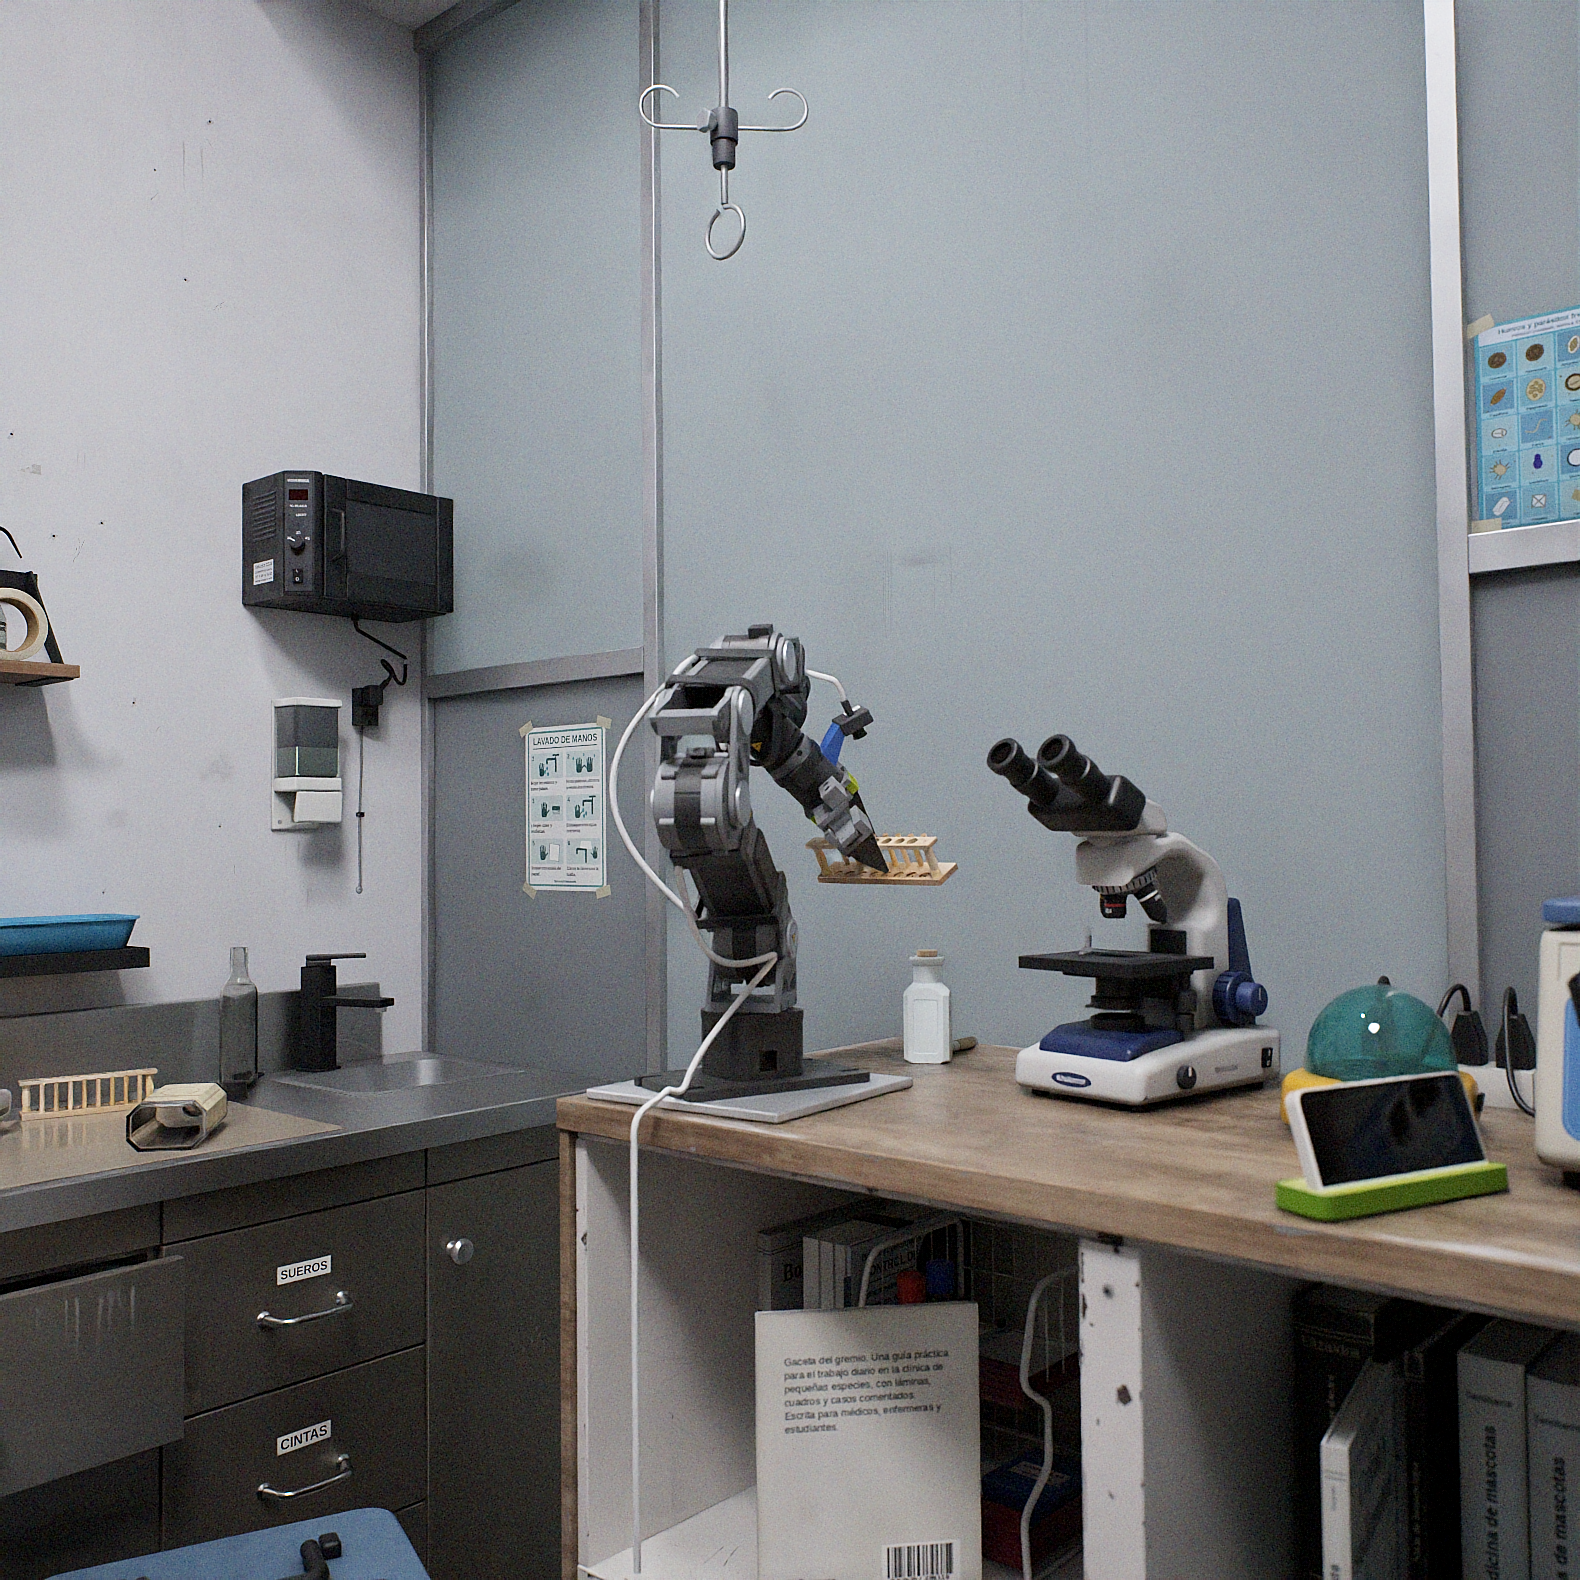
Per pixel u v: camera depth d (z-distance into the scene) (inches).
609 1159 58.42
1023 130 72.48
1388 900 60.19
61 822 85.32
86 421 87.09
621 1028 90.58
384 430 102.56
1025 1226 69.78
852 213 79.59
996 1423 70.64
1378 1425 43.70
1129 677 68.13
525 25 98.61
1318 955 62.06
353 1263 75.61
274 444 96.21
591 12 94.16
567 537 94.80
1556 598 56.24
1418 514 59.68
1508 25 57.75
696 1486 61.51
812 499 81.11
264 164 96.27
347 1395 75.13
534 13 98.00
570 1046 93.71
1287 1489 48.96
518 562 98.08
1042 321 71.56
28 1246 63.73
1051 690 70.86
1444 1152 41.29
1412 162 60.09
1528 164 57.18
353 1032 98.25
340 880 98.92
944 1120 52.67
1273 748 63.52
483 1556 81.14
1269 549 63.79
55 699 85.28
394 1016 101.77
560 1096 84.79
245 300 94.97
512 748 98.15
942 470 75.34
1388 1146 40.46
